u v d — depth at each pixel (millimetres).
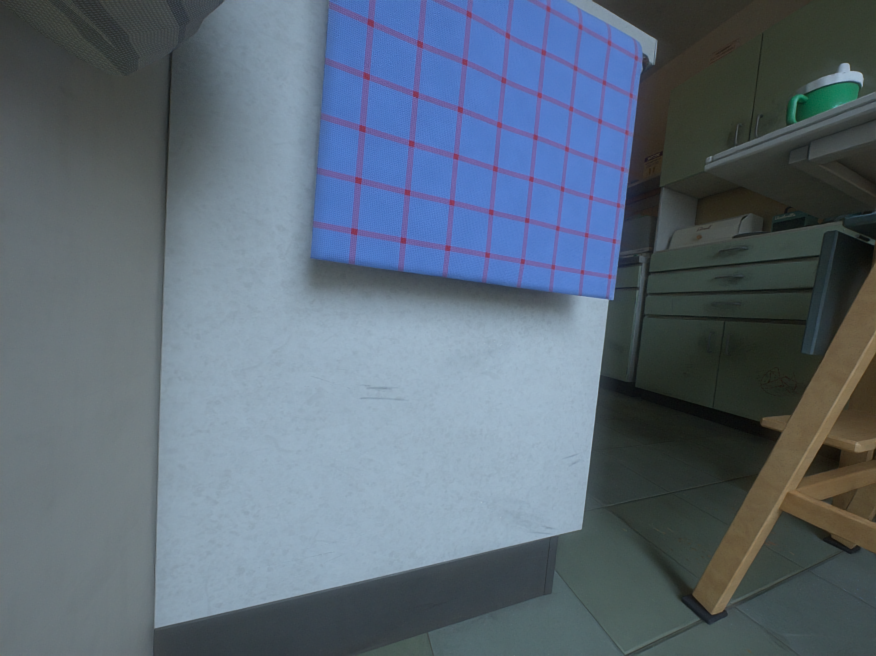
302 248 308
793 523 707
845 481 465
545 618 432
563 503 466
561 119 327
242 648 319
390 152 266
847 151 398
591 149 346
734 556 434
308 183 305
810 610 479
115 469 229
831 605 491
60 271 173
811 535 668
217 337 288
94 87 188
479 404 397
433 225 285
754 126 1353
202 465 292
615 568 533
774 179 533
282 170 296
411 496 374
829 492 447
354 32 248
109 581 229
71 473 190
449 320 372
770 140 447
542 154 321
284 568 327
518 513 436
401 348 353
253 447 307
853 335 367
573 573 514
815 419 384
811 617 466
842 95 416
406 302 351
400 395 358
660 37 1929
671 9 1753
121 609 245
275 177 294
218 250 283
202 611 302
